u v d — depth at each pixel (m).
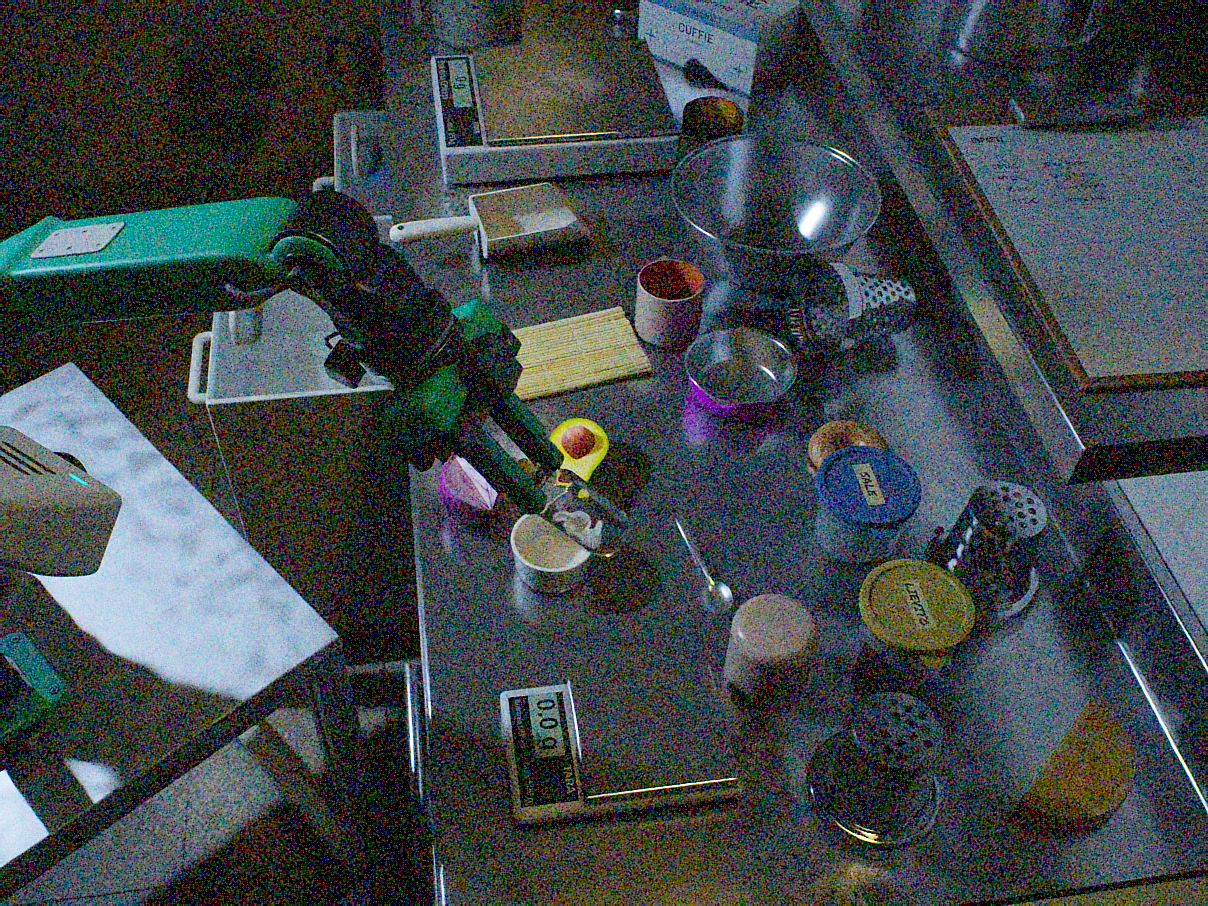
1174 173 0.887
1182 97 0.961
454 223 1.531
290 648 1.279
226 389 1.775
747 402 1.336
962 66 0.993
